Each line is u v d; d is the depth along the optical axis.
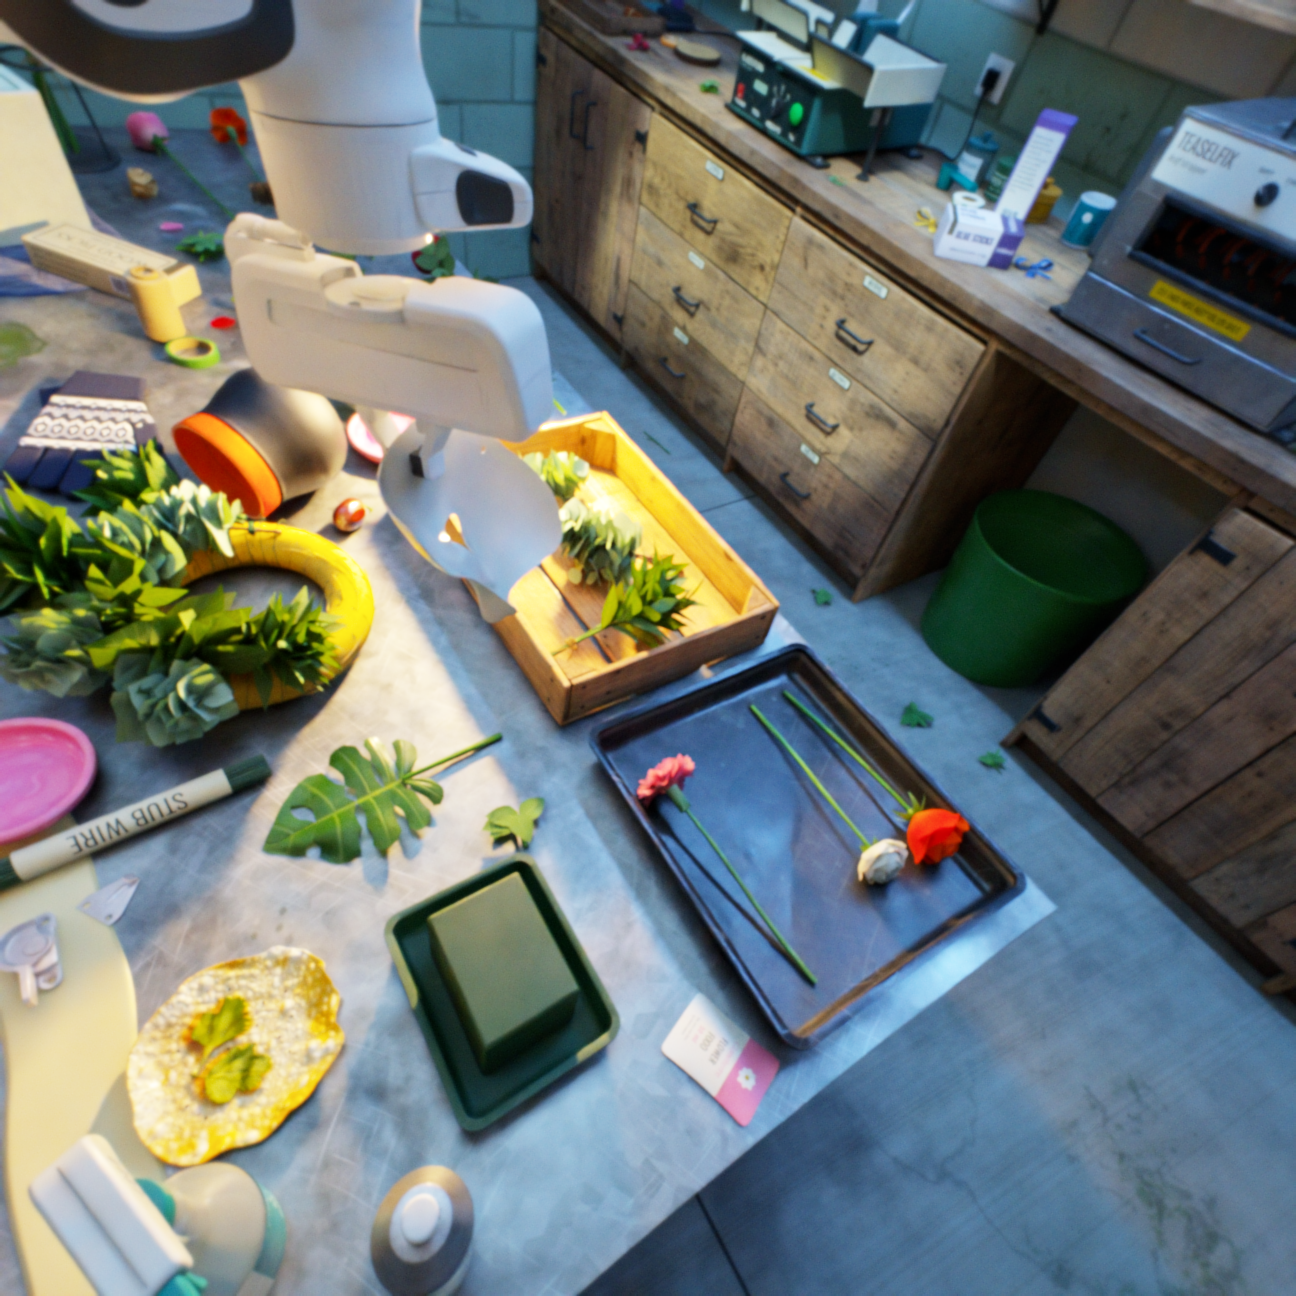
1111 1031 1.680
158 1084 0.588
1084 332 1.722
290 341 0.489
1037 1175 1.486
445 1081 0.590
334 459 0.964
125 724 0.695
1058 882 1.888
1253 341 1.484
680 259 2.557
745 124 2.272
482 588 0.538
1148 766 1.799
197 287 1.258
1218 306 1.509
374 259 1.435
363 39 0.367
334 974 0.655
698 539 1.013
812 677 0.929
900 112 2.212
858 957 0.731
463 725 0.829
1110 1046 1.660
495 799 0.778
